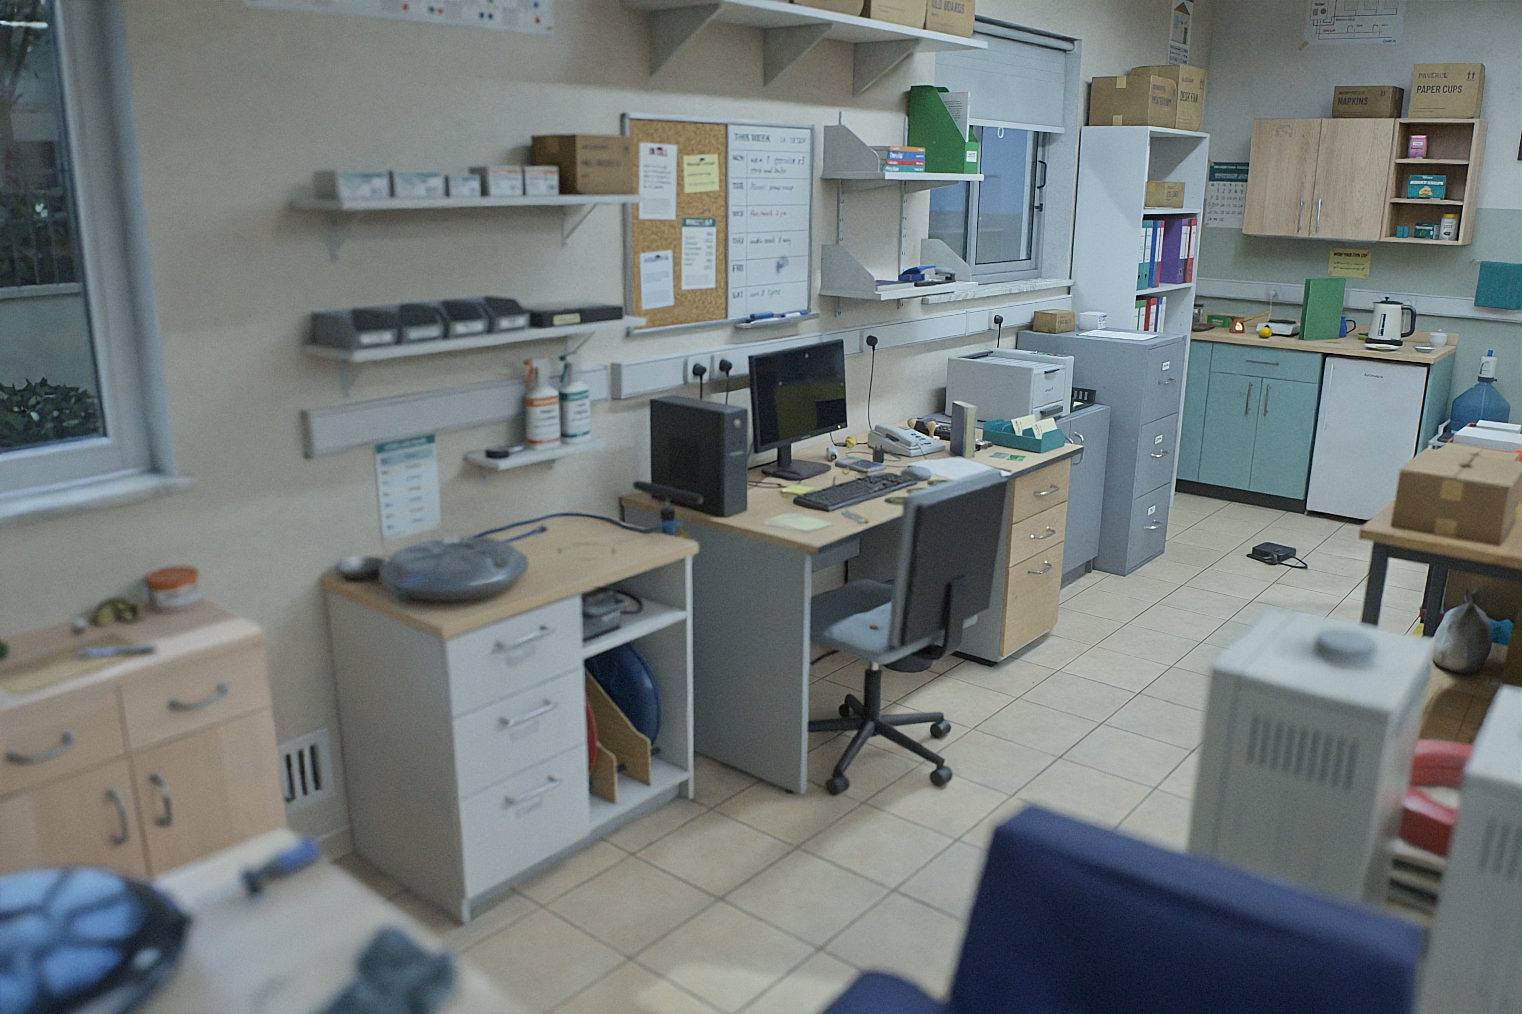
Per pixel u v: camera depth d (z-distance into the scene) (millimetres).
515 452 3063
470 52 2823
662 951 2615
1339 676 1961
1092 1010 1522
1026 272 5486
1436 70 5522
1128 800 3273
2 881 1406
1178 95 5458
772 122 3696
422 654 2558
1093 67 5365
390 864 2863
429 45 2733
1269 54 6240
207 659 2230
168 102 2302
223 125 2397
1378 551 3004
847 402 4325
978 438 4320
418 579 2562
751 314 3755
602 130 3190
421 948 1405
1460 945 1822
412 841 2766
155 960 1299
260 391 2573
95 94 2295
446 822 2645
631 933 2677
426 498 2965
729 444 3232
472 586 2566
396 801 2774
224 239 2446
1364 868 1917
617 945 2633
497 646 2600
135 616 2348
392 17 2643
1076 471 4820
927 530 3008
